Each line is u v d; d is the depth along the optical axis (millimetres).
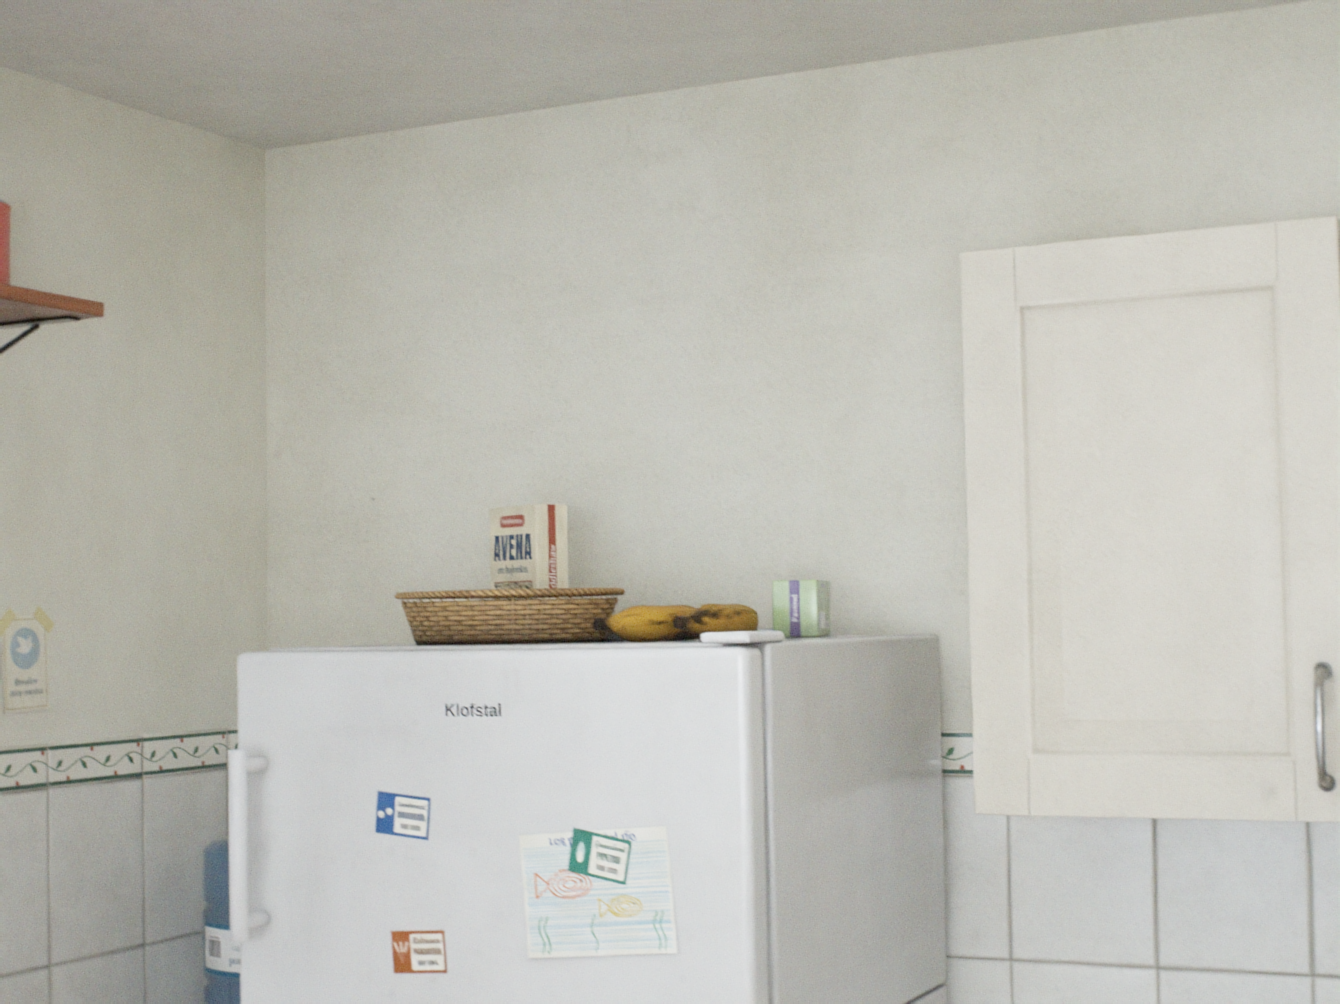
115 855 3001
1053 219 2808
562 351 3140
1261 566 2351
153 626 3106
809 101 2976
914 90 2905
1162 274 2412
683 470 3040
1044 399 2474
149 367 3122
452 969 2361
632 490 3076
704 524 3021
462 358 3219
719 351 3023
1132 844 2718
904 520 2884
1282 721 2337
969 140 2866
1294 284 2344
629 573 3072
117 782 3013
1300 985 2614
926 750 2738
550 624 2553
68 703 2931
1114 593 2422
